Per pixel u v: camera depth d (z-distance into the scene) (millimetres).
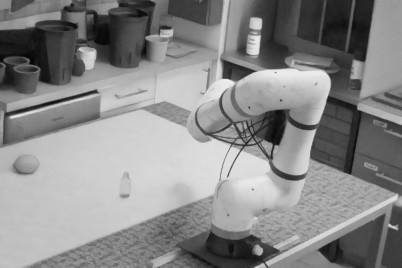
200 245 3226
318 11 5110
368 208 3704
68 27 4332
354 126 4665
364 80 4559
